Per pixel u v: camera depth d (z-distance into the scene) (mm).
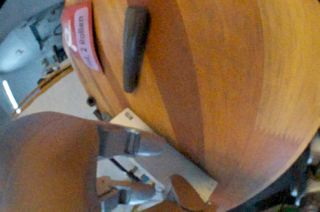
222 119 80
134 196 92
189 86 83
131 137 103
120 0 62
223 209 259
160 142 108
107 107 331
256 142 67
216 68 60
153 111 145
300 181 115
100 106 425
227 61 52
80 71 335
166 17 56
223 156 105
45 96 508
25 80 1897
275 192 987
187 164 164
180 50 68
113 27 90
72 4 103
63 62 700
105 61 149
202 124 99
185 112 104
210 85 70
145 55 91
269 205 1240
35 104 444
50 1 442
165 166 158
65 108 643
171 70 84
